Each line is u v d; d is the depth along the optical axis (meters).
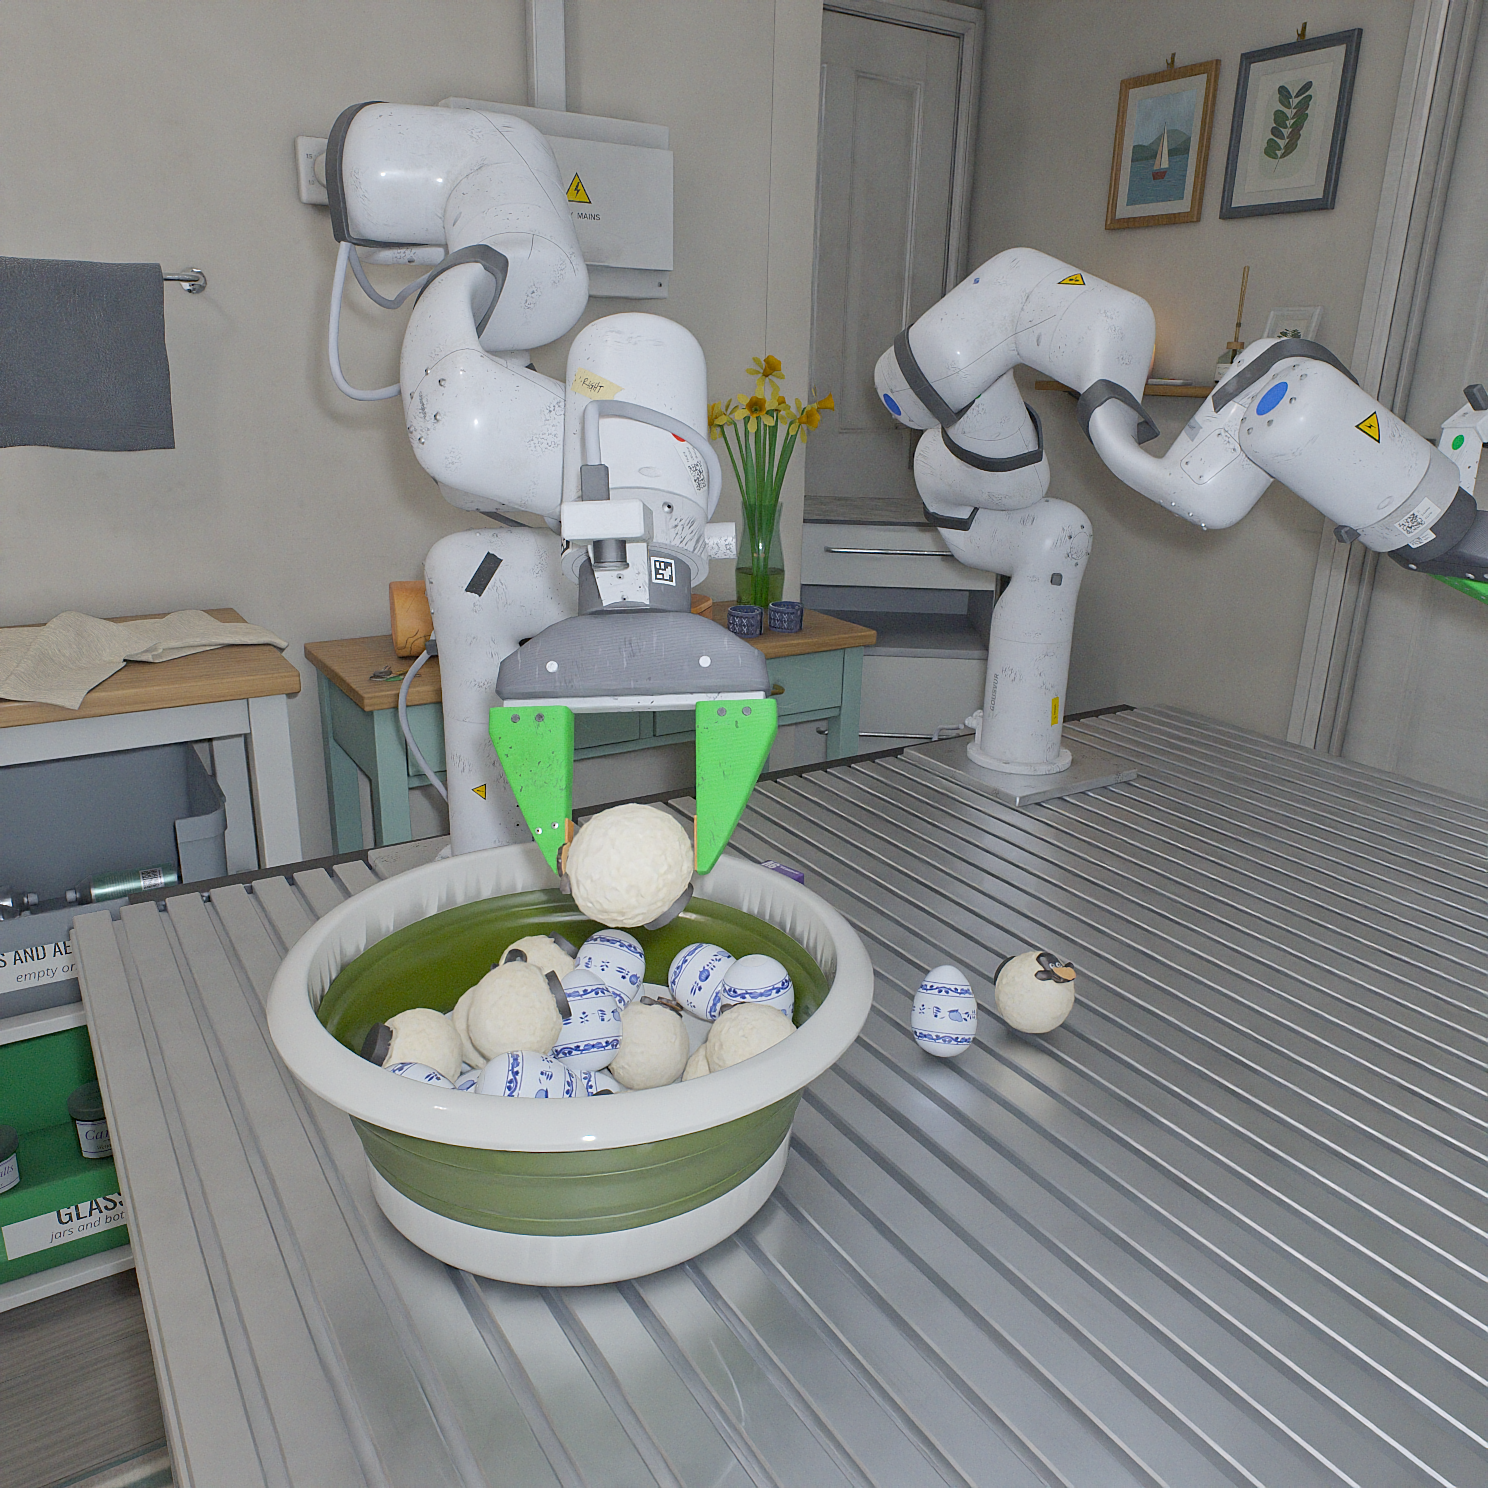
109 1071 0.809
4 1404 1.393
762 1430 0.550
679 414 0.598
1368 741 2.582
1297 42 2.391
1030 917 1.073
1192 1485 0.528
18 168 1.481
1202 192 2.632
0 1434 1.354
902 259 3.187
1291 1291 0.641
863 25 2.927
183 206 1.585
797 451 2.212
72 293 1.478
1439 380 2.349
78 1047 1.757
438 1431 0.546
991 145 3.135
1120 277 2.854
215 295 1.634
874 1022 0.891
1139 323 0.942
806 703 1.957
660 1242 0.626
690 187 1.959
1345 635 2.537
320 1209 0.684
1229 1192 0.717
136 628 1.528
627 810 0.549
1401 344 2.359
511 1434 0.545
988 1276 0.646
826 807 1.323
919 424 1.139
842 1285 0.638
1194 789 1.400
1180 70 2.619
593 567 0.531
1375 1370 0.595
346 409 1.766
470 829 1.055
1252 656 2.702
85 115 1.502
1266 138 2.489
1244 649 2.717
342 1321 0.606
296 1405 0.557
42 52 1.462
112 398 1.529
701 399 0.616
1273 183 2.490
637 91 1.869
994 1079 0.824
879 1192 0.709
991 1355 0.595
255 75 1.588
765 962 0.752
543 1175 0.577
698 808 0.568
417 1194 0.624
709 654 0.575
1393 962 1.001
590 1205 0.596
